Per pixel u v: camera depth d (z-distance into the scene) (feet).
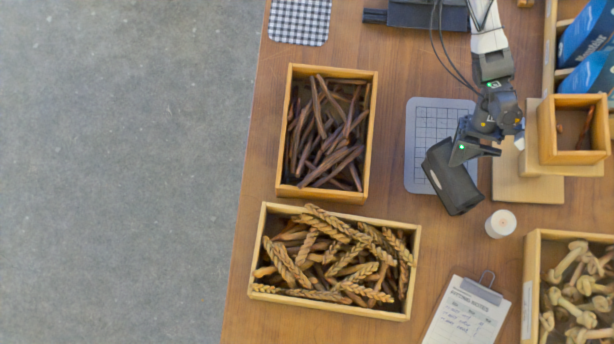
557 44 7.408
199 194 9.519
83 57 9.807
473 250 7.097
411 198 7.175
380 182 7.197
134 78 9.767
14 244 9.383
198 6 9.946
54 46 9.828
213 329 9.236
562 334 6.952
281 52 7.406
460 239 7.114
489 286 7.023
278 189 6.836
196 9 9.939
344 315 6.979
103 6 9.930
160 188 9.526
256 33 9.893
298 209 6.696
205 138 9.643
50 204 9.474
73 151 9.593
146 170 9.563
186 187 9.532
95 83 9.750
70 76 9.761
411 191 7.178
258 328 6.950
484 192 7.193
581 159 5.985
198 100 9.728
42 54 9.807
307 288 6.995
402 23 7.347
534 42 7.457
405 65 7.400
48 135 9.625
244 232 7.099
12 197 9.483
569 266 6.974
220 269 9.362
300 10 7.478
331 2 7.496
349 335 6.949
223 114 9.700
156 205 9.488
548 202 7.128
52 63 9.788
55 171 9.546
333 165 6.975
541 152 6.115
